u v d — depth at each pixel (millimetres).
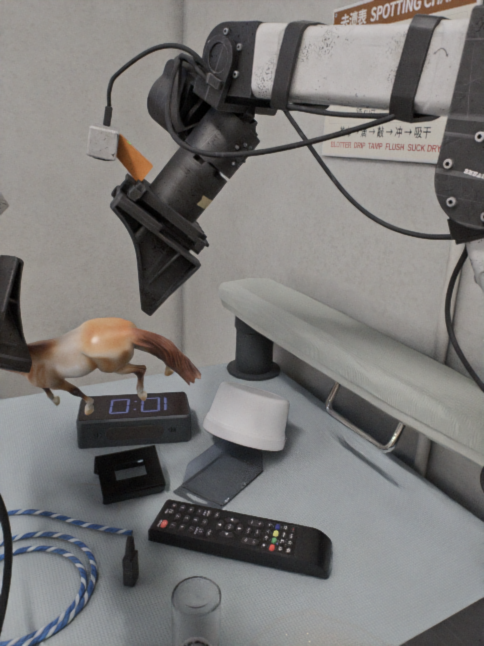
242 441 691
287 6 955
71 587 517
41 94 1286
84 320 1504
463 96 315
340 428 828
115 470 698
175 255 509
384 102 374
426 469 766
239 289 941
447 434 554
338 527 614
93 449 746
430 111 350
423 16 340
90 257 1458
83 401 787
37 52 1255
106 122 499
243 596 515
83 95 1328
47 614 487
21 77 1256
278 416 714
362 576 545
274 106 431
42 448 743
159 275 529
